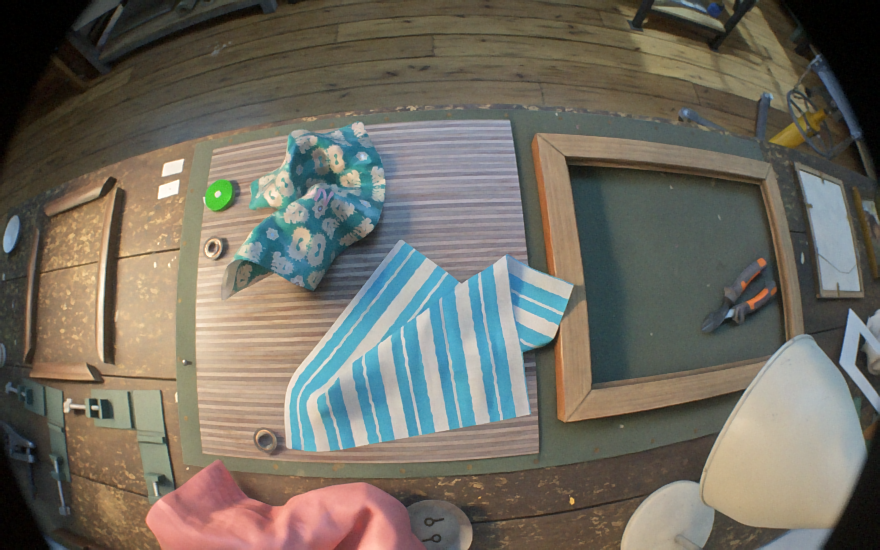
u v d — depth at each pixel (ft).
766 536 1.503
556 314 1.573
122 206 1.776
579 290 1.581
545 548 1.545
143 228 1.754
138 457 1.581
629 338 1.668
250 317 1.666
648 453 1.605
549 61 5.210
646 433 1.606
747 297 1.697
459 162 1.768
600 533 1.551
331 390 1.524
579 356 1.544
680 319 1.680
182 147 1.821
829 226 1.749
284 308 1.672
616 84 5.174
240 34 5.347
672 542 1.441
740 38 5.546
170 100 5.165
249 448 1.584
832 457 0.465
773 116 5.231
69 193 1.800
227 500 1.448
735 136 1.854
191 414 1.610
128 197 1.783
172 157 1.813
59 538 1.335
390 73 5.151
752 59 5.456
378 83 5.125
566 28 5.335
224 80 5.189
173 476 1.572
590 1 5.475
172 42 5.398
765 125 4.815
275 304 1.675
